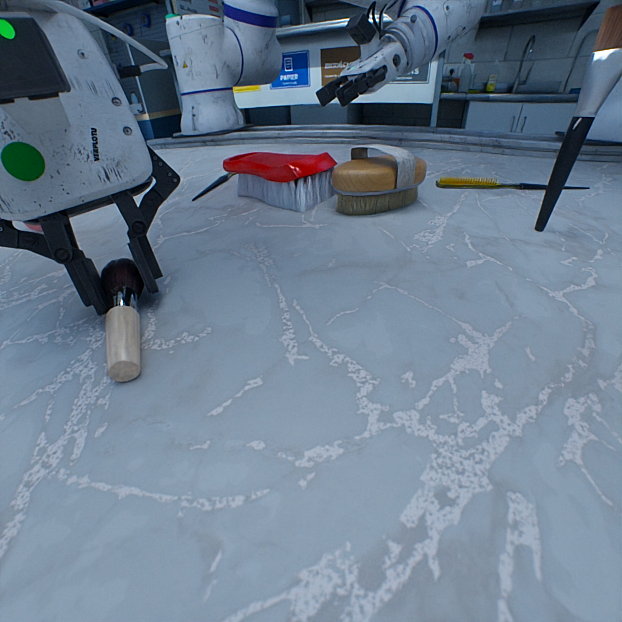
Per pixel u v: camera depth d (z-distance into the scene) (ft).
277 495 0.378
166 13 9.302
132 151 0.586
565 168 0.816
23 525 0.349
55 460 0.419
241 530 0.345
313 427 0.455
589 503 0.333
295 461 0.414
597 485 0.348
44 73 0.350
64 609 0.286
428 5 1.619
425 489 0.369
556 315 0.615
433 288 0.719
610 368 0.491
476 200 1.210
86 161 0.547
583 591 0.274
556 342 0.552
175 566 0.314
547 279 0.726
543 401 0.453
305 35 4.960
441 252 0.857
